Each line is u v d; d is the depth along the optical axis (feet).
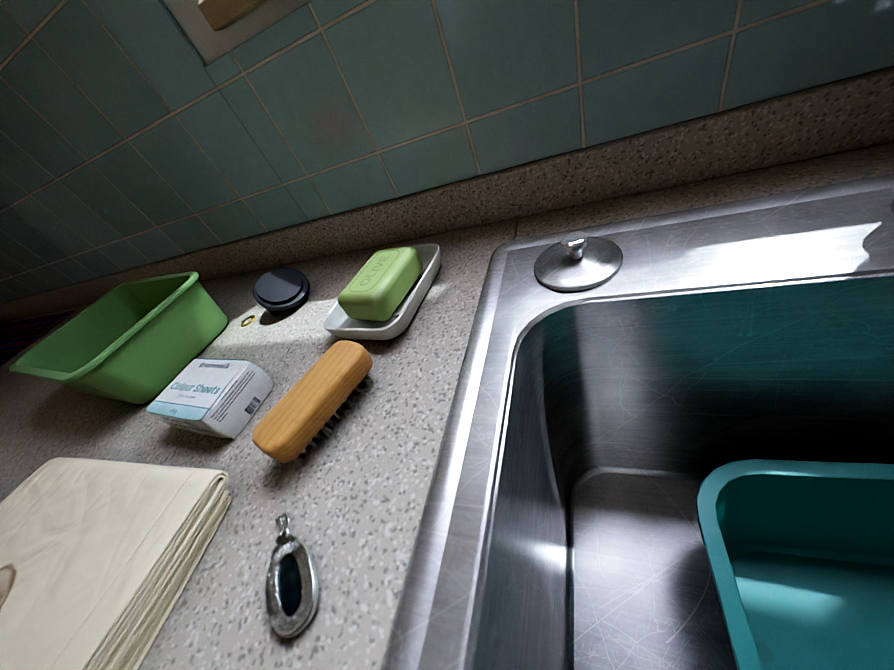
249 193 1.404
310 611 0.529
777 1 0.706
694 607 1.017
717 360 0.830
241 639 0.555
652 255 0.820
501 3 0.804
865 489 0.790
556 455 1.128
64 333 1.414
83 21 1.049
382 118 1.060
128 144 1.359
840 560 0.972
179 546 0.649
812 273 0.641
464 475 0.606
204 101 1.152
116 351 1.063
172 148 1.325
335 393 0.753
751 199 0.826
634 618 1.044
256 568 0.631
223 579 0.638
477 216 1.208
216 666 0.541
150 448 1.003
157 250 1.842
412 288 1.082
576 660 1.026
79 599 0.603
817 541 0.973
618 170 0.990
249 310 1.432
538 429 0.917
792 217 0.750
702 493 0.851
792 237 0.713
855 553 0.962
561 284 0.835
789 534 0.982
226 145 1.260
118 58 1.110
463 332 0.877
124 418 1.176
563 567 1.102
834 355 0.740
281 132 1.172
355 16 0.885
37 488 0.890
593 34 0.807
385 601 0.521
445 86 0.957
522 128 0.991
